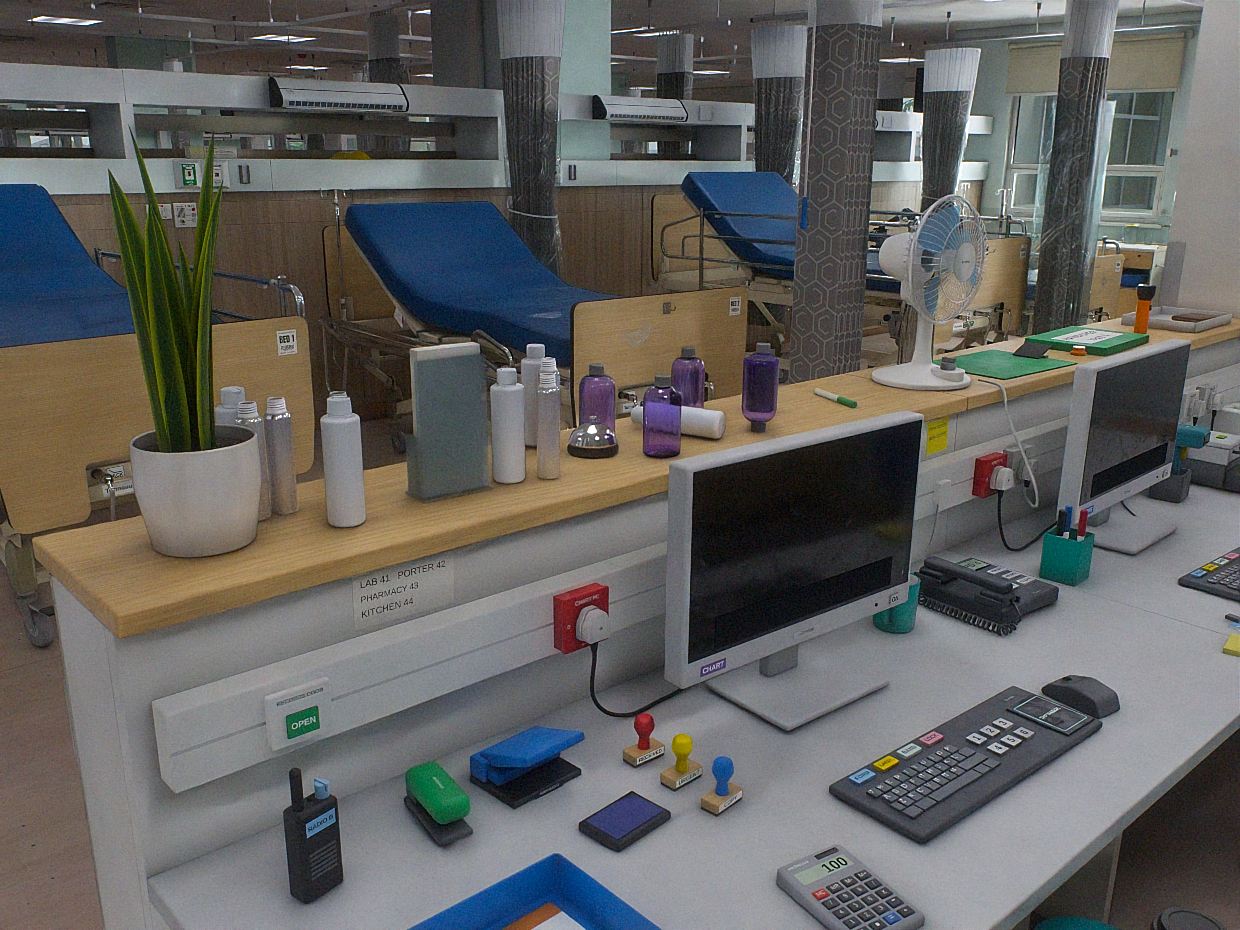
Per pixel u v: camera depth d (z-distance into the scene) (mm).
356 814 1390
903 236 2319
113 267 5349
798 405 2145
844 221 4632
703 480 1465
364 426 6355
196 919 1198
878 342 9382
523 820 1381
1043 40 9746
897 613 1915
